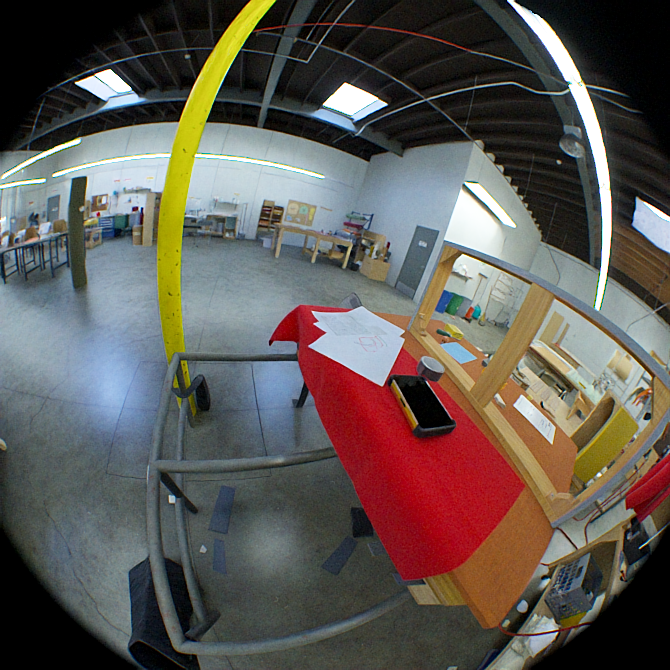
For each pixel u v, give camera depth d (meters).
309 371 0.806
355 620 0.222
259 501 0.918
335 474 1.196
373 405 0.558
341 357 0.713
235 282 3.401
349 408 0.562
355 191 8.037
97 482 0.531
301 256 6.743
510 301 7.761
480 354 1.149
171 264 0.722
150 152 3.980
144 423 1.005
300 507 0.955
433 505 0.329
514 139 2.155
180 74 1.498
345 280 5.381
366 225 7.700
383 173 6.575
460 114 2.535
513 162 3.106
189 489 0.820
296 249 7.789
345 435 0.563
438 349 0.948
